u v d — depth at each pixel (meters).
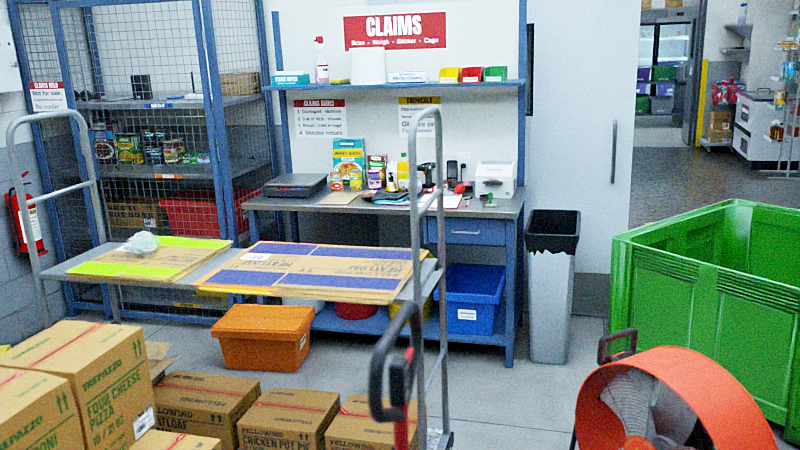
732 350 3.030
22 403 1.766
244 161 4.477
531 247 3.486
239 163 4.114
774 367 2.881
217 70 3.793
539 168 4.055
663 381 2.035
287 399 2.664
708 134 9.266
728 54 9.090
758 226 4.017
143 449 2.117
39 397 1.798
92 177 2.760
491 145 3.887
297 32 4.004
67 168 4.552
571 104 3.898
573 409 3.233
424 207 2.137
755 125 7.919
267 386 3.562
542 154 4.026
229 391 2.683
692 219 3.845
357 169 4.052
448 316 3.716
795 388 2.814
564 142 3.971
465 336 3.709
